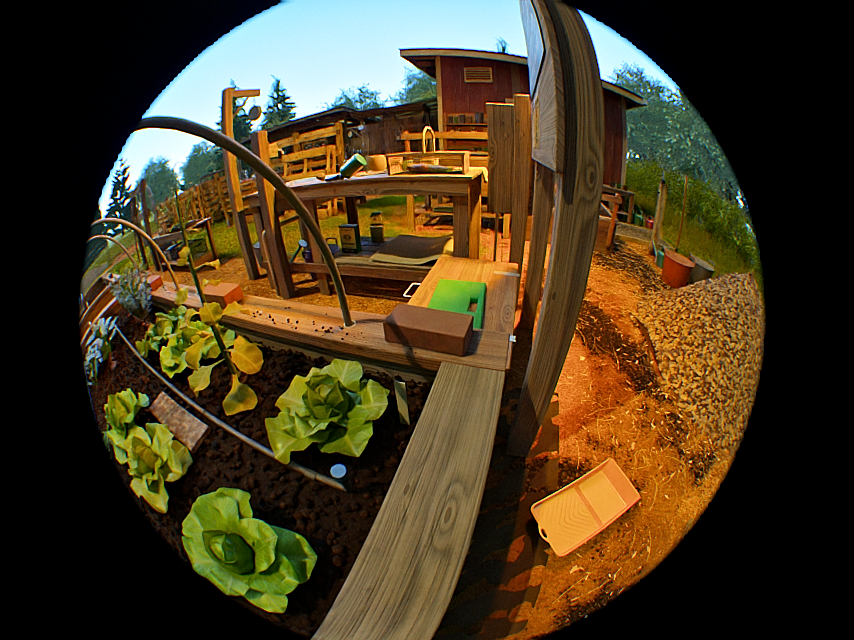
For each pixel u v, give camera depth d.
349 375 0.633
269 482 0.460
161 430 0.440
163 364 0.636
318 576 0.301
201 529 0.288
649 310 1.685
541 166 1.178
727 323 0.942
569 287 0.602
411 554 0.292
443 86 4.183
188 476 0.423
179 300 0.480
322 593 0.272
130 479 0.304
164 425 0.465
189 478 0.420
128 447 0.341
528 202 1.551
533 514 0.733
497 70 3.711
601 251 2.812
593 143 0.421
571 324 0.647
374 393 0.564
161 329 0.780
